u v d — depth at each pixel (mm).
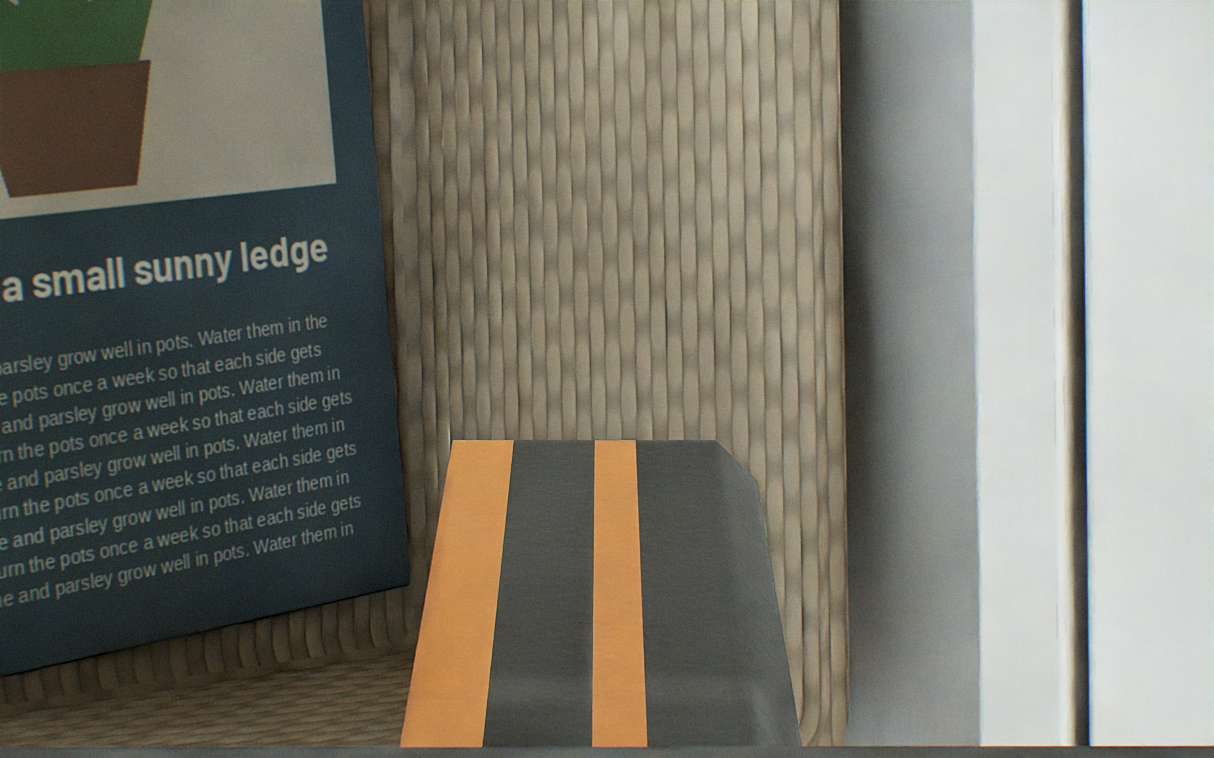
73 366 783
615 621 116
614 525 128
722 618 117
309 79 832
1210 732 308
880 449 812
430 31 857
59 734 760
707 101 780
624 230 806
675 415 797
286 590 833
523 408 839
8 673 774
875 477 814
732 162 776
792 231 762
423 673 111
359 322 847
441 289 861
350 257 844
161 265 801
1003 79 324
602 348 815
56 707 790
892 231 804
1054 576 323
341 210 841
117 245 791
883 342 809
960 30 780
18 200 770
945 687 799
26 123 771
